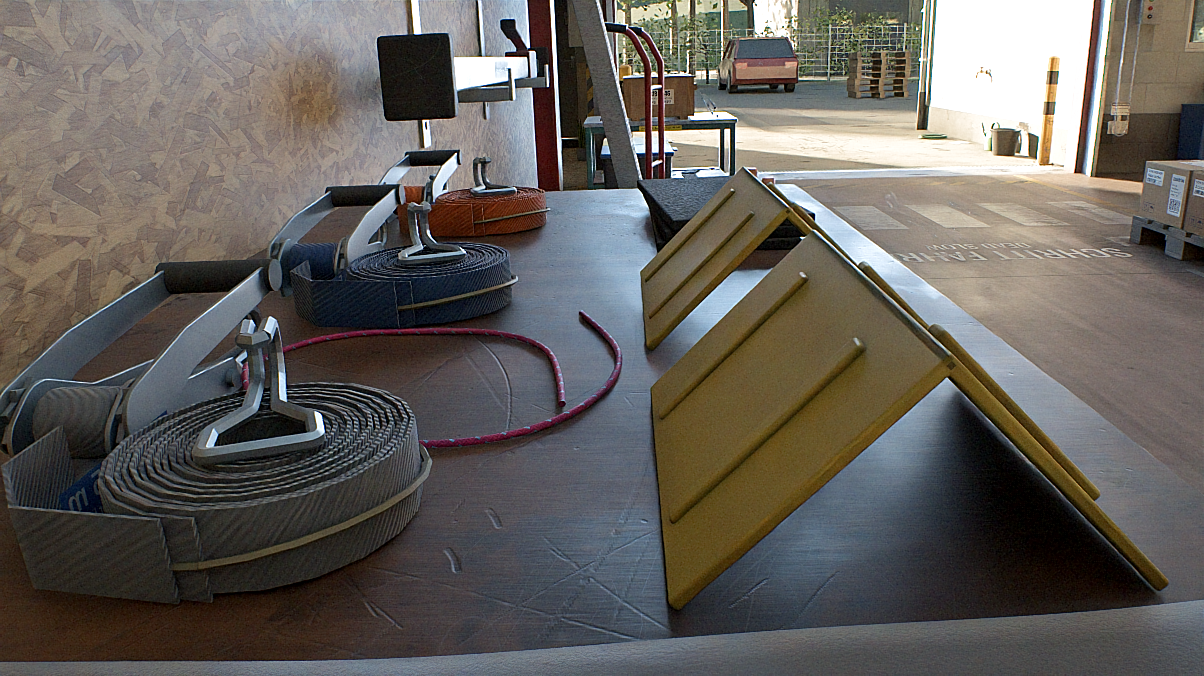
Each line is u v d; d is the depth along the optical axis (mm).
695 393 288
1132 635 162
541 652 166
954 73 9880
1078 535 226
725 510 212
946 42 10080
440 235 649
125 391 266
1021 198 5814
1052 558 216
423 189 709
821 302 257
